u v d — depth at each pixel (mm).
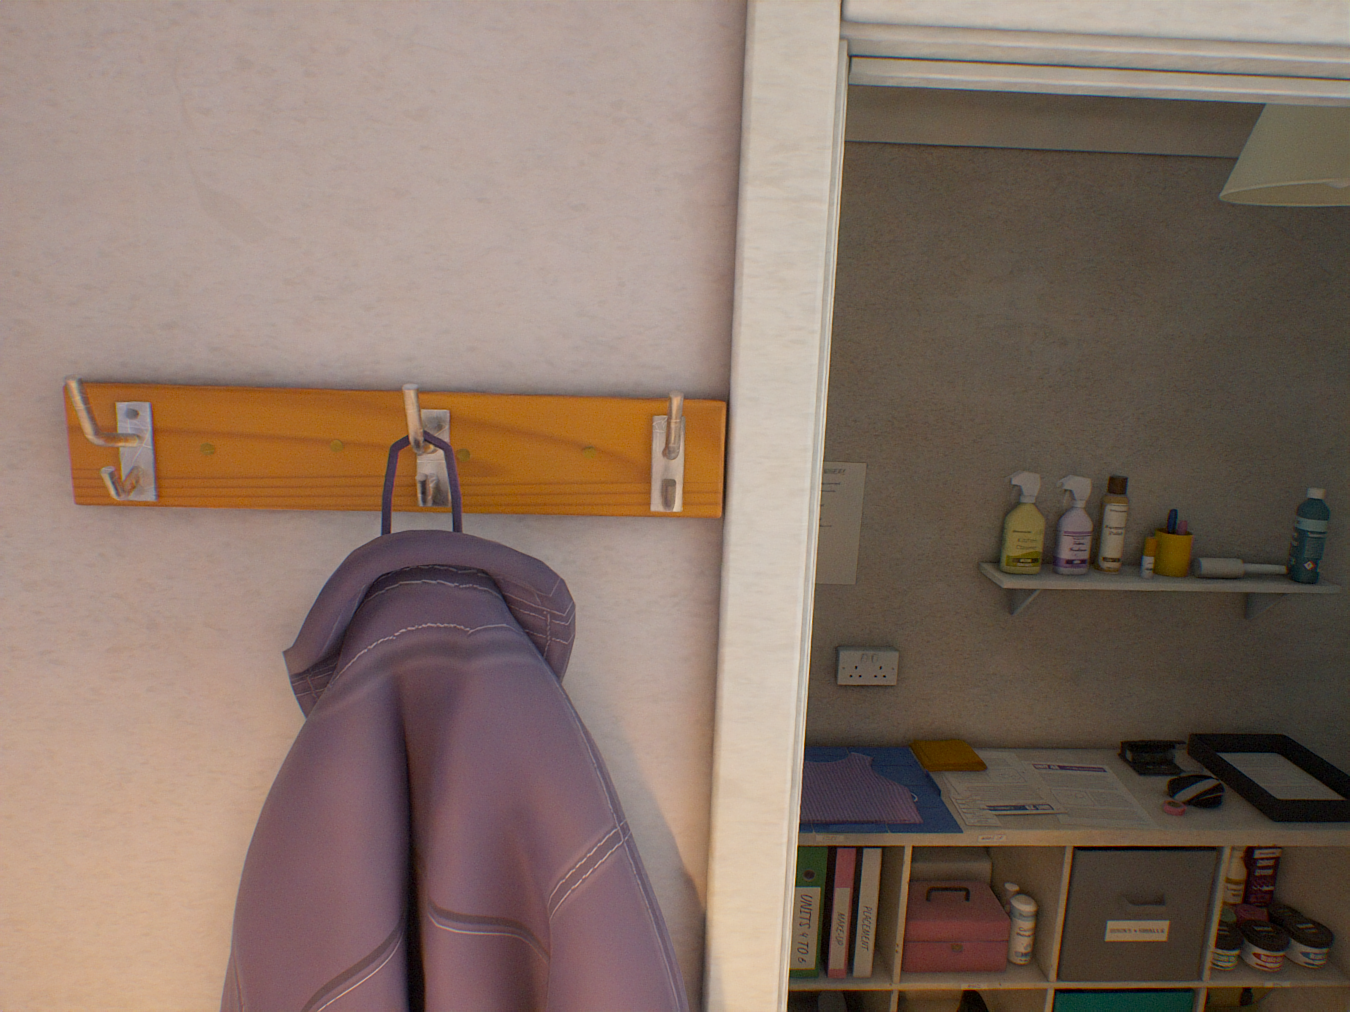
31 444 640
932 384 2243
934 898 2205
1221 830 2070
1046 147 2136
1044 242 2187
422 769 617
